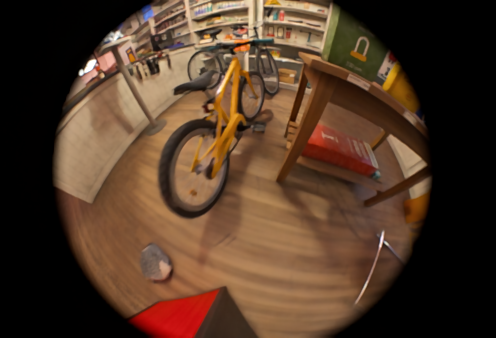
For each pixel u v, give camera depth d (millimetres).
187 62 1430
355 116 1373
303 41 1164
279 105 1359
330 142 564
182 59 1306
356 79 155
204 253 561
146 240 570
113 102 704
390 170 786
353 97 216
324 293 371
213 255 556
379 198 495
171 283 438
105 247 470
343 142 568
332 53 166
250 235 618
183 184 802
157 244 566
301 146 459
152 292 377
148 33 1251
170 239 593
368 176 561
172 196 377
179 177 834
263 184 788
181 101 1578
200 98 1561
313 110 311
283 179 736
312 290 399
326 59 191
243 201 730
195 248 574
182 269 497
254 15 962
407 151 658
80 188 521
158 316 191
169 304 312
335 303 309
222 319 221
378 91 139
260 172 838
